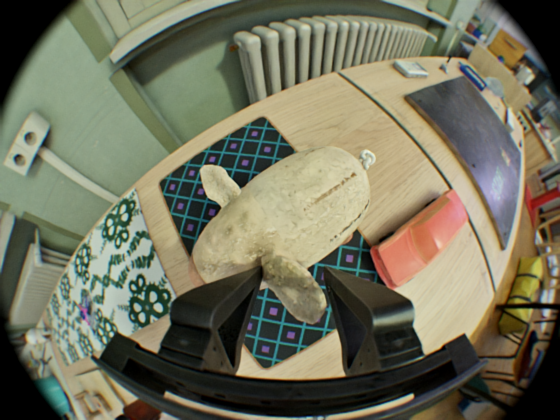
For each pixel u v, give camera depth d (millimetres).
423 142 294
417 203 263
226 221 153
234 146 295
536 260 485
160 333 223
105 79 219
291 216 142
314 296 113
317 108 317
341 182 143
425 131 301
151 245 258
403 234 216
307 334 218
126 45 173
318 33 453
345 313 103
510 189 244
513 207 230
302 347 213
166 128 520
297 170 150
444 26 462
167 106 546
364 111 314
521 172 273
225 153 293
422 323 212
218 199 180
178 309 66
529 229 827
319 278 238
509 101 381
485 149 276
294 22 421
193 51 422
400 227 236
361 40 542
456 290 219
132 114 366
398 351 50
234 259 146
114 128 352
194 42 393
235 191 162
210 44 433
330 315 224
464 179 271
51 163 208
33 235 289
